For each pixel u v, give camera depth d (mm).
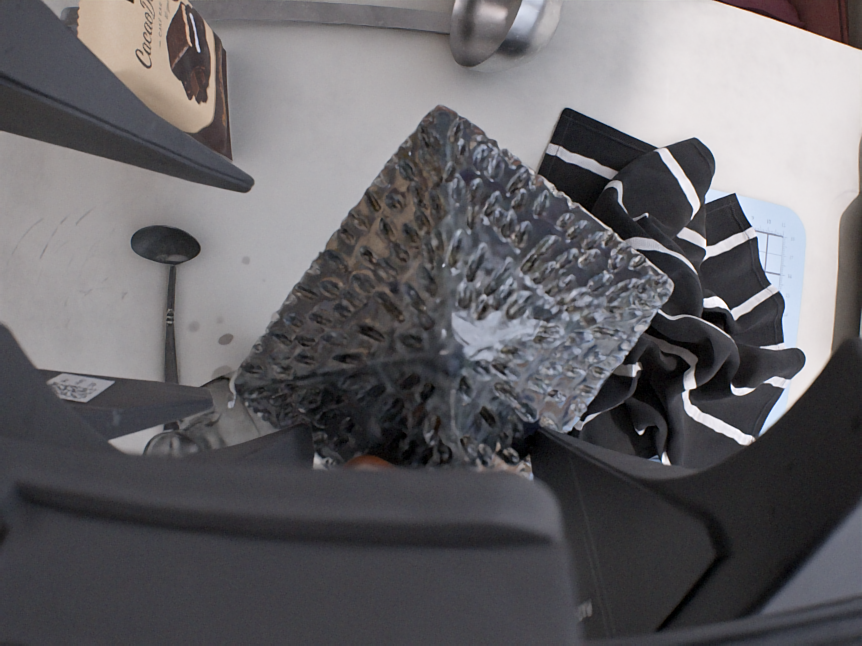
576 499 109
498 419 129
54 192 350
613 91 349
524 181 151
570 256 144
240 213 351
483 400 122
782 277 351
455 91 349
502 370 123
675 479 70
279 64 348
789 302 351
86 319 353
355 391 128
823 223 352
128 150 112
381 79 348
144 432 356
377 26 340
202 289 353
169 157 111
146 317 353
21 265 351
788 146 350
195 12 268
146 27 209
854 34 981
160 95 236
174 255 344
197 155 117
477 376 116
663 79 348
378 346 122
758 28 347
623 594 82
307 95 348
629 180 332
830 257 353
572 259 143
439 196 135
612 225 307
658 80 349
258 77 348
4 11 66
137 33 203
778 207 349
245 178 133
